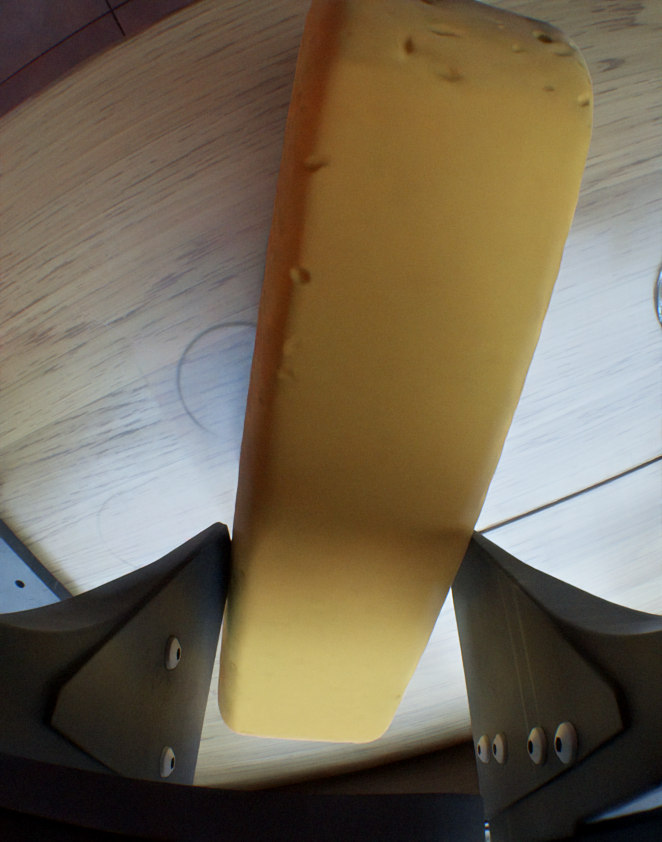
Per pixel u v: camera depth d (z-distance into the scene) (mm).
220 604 138
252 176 212
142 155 206
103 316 238
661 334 239
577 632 70
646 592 317
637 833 59
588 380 251
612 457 271
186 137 204
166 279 231
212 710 365
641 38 177
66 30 827
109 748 71
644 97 189
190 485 278
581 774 63
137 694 83
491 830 100
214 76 192
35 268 227
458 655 337
